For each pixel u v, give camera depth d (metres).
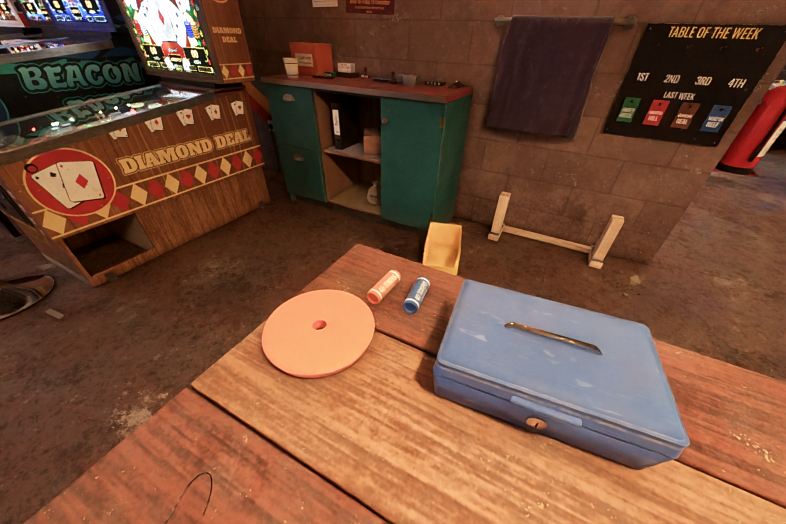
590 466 0.330
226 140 2.019
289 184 2.421
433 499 0.302
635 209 1.831
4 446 1.007
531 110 1.713
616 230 1.773
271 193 2.663
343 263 0.610
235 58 1.804
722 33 1.316
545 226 2.136
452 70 1.881
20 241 1.955
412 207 1.996
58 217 1.418
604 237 1.823
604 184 1.835
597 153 1.767
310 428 0.352
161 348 1.335
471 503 0.300
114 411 1.110
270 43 2.354
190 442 0.336
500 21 1.578
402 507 0.296
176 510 0.288
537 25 1.506
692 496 0.311
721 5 1.287
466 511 0.295
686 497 0.310
